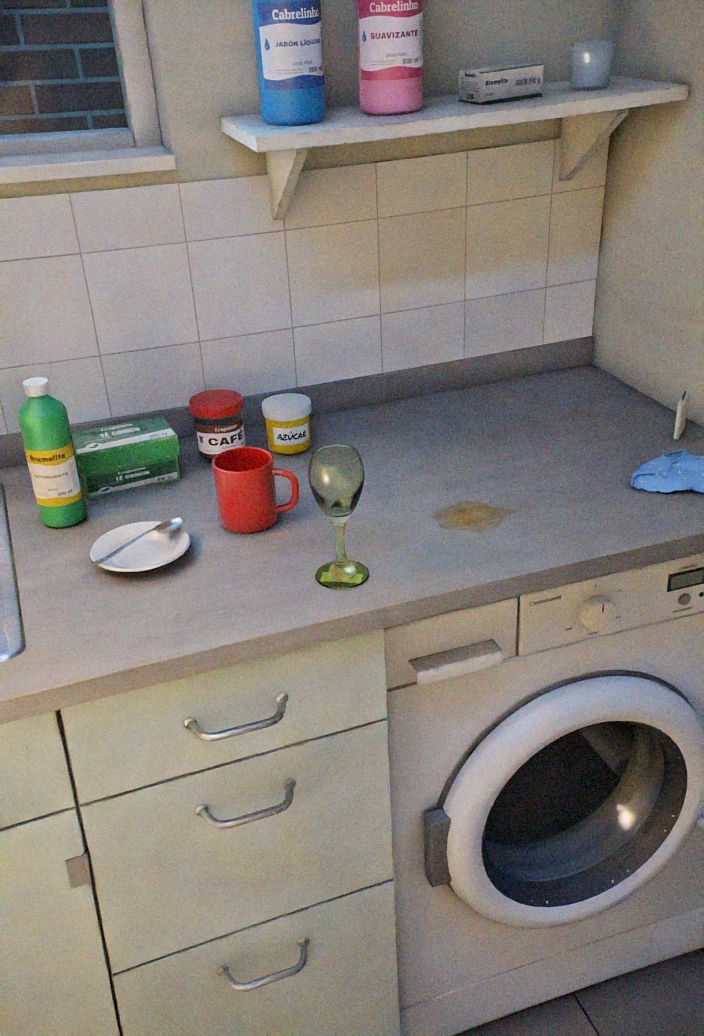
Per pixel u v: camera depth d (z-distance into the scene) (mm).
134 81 1489
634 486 1421
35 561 1325
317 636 1180
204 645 1144
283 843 1327
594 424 1622
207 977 1382
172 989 1369
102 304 1527
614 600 1404
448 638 1336
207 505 1440
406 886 1519
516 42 1576
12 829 1175
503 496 1423
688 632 1485
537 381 1795
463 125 1391
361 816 1353
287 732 1250
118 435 1487
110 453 1454
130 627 1183
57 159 1447
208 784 1243
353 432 1640
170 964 1349
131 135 1516
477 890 1502
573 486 1440
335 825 1344
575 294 1789
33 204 1440
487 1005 1704
